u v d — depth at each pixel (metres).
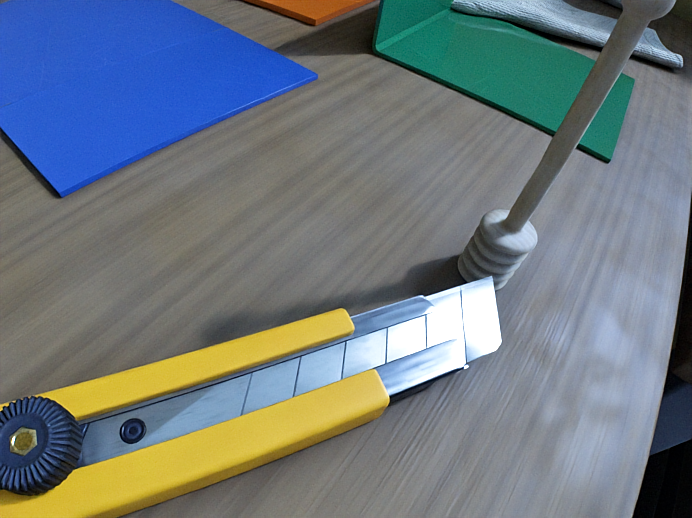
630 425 0.128
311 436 0.101
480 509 0.107
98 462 0.088
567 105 0.255
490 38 0.306
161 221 0.154
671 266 0.179
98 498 0.084
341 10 0.298
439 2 0.306
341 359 0.117
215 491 0.102
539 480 0.114
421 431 0.119
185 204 0.161
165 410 0.102
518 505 0.109
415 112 0.227
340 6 0.300
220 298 0.137
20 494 0.077
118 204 0.156
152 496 0.088
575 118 0.103
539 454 0.118
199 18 0.262
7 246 0.137
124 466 0.089
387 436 0.117
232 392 0.107
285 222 0.162
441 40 0.288
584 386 0.135
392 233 0.167
